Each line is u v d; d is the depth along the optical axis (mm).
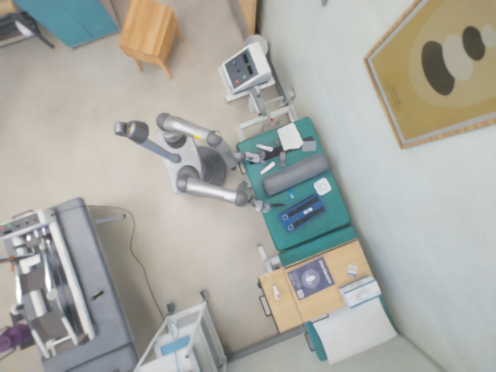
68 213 1648
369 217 1528
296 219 1595
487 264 858
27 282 1497
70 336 1522
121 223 2259
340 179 1740
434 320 1288
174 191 1460
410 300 1435
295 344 2017
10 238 1640
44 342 1491
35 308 1565
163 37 1949
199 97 2321
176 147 1456
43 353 1603
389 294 1670
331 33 1200
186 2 2369
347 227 1638
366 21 960
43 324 1492
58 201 2268
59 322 1498
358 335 1462
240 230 2257
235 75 1686
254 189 1644
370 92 1083
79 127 2304
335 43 1198
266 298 1397
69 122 2307
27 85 2324
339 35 1147
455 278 1024
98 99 2319
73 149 2294
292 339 2092
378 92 1013
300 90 1836
